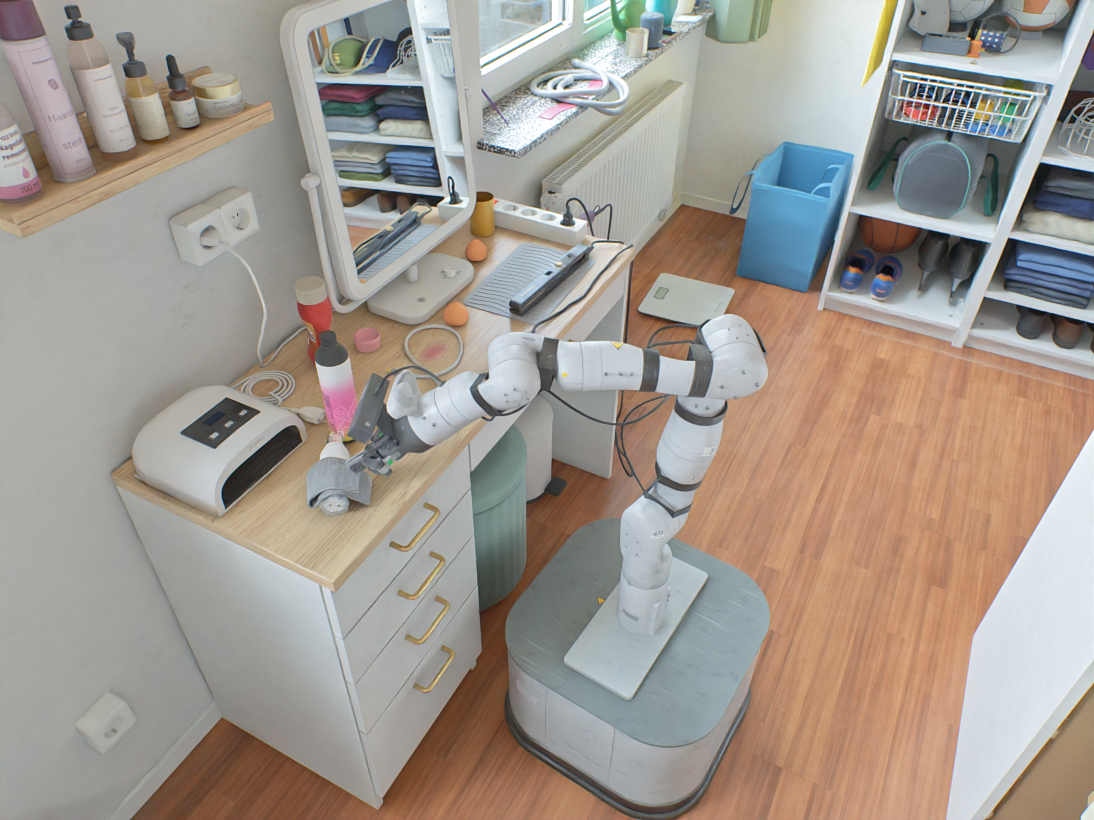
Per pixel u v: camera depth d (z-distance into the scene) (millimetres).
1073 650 1272
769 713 1849
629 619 1626
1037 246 2724
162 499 1297
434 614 1567
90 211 1178
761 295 3193
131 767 1625
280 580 1258
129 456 1380
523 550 2035
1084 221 2575
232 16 1292
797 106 3310
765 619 1686
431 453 1385
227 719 1809
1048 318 2951
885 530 2272
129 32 1077
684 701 1543
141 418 1377
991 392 2748
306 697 1495
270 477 1337
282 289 1588
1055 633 1388
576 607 1703
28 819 1428
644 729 1499
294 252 1586
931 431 2592
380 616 1368
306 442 1402
